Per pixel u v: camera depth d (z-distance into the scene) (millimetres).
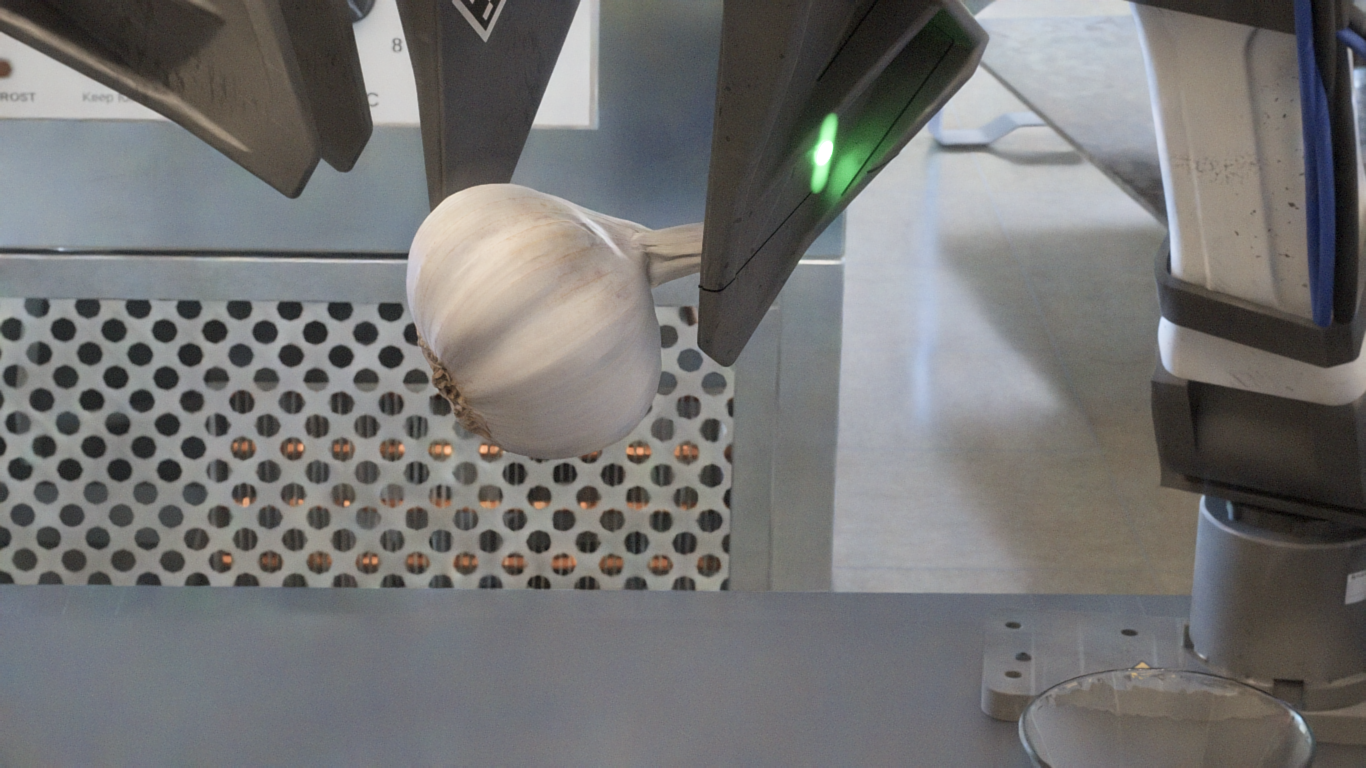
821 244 1961
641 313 598
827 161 610
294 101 610
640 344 600
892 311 3622
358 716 1050
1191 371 991
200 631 1109
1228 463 1014
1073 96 3900
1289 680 1049
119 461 2544
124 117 1914
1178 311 968
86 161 1926
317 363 1985
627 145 1934
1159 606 1157
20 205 1934
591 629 1119
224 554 2116
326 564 2116
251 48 609
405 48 1905
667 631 1119
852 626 1127
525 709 1058
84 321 1970
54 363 1979
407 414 1999
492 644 1105
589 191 1944
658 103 1926
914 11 589
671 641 1111
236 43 610
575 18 1902
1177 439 1016
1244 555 1039
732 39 567
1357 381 969
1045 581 2915
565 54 1910
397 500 2090
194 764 1015
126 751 1022
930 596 1160
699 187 1945
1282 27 852
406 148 1930
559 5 642
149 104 617
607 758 1026
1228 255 941
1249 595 1042
